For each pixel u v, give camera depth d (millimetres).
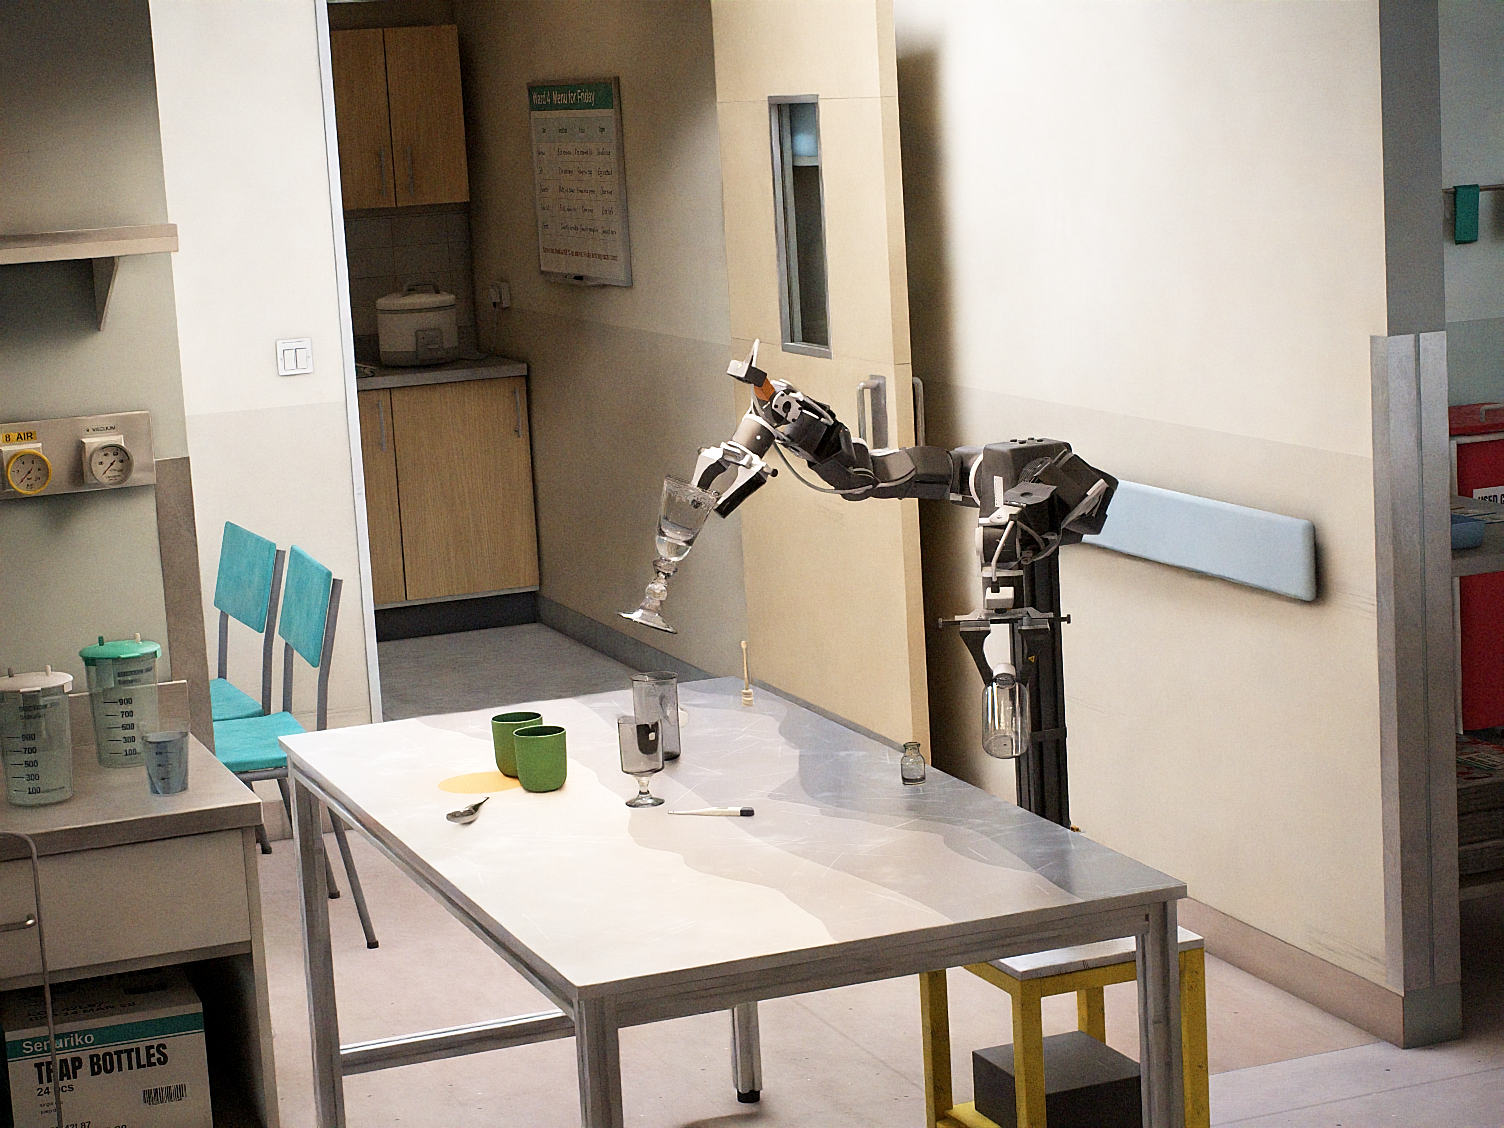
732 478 8460
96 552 4536
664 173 8709
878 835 4194
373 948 6541
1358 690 5514
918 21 6975
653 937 3762
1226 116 5729
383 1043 5173
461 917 4091
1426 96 5266
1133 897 3835
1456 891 5495
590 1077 3608
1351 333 5405
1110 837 6515
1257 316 5703
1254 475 5778
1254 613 5835
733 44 7554
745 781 4560
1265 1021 5704
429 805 4526
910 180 7114
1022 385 6675
